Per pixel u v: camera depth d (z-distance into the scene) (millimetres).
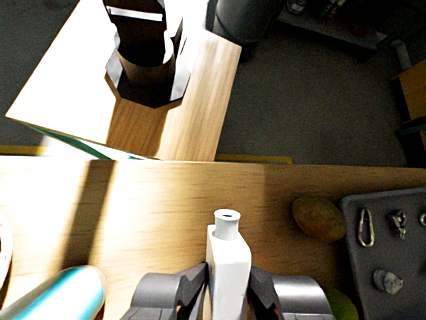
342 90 1714
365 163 1593
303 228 249
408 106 1804
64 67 348
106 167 228
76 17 376
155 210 234
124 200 226
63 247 199
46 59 342
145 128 368
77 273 173
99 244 209
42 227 198
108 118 352
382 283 292
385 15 1692
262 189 285
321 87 1636
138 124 366
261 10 1008
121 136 352
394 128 1827
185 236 238
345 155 1542
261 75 1458
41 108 323
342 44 1873
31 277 186
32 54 1006
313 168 324
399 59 2141
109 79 368
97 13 391
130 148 352
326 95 1633
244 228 263
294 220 290
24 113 314
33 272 188
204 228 247
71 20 371
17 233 191
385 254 325
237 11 1035
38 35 1036
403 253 339
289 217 288
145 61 312
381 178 370
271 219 279
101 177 224
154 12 253
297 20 1461
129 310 59
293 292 59
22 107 315
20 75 967
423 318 287
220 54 463
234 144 1253
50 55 345
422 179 410
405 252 341
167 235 232
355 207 328
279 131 1390
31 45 1014
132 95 366
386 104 1875
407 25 1487
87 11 385
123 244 216
